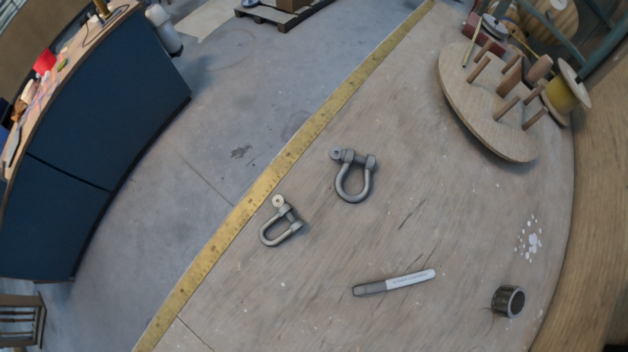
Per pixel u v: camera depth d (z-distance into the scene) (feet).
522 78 0.828
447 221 1.115
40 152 1.826
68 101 2.049
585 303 0.520
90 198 3.370
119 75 2.784
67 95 1.978
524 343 0.797
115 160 3.681
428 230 1.103
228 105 4.862
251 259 1.067
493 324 0.892
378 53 1.501
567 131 1.354
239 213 1.137
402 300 0.991
